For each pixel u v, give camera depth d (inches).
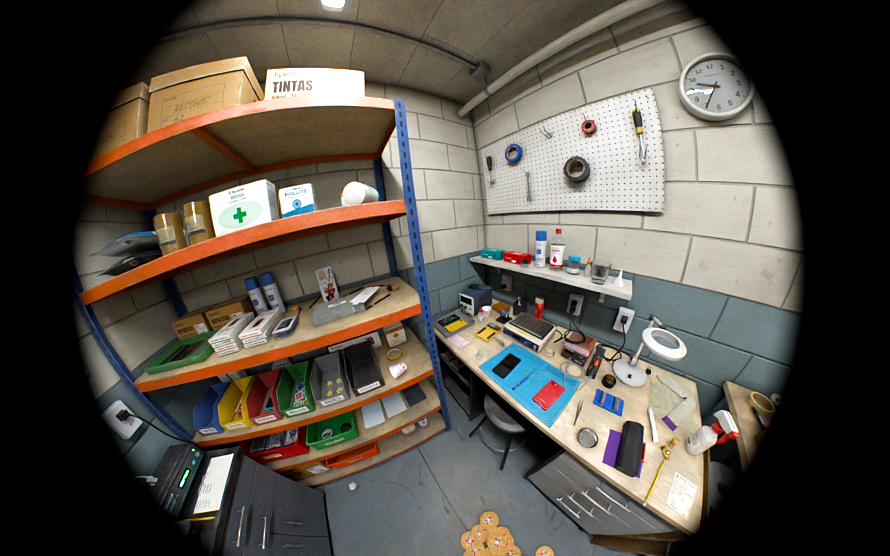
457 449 30.57
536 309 34.68
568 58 12.66
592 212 22.23
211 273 15.86
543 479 14.46
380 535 10.60
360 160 27.43
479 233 47.67
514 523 11.53
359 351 28.69
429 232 39.31
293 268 25.24
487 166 37.84
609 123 13.62
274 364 22.66
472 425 36.91
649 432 7.06
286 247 23.87
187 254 6.66
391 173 31.36
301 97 9.35
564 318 31.79
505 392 21.13
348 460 22.96
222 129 7.02
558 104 19.14
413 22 10.85
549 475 13.42
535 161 27.87
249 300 19.24
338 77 12.02
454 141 36.97
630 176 14.37
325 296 24.29
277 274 23.66
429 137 33.41
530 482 18.84
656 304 14.71
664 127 7.56
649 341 9.62
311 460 16.48
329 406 18.70
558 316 33.15
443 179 37.95
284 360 24.19
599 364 19.86
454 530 12.12
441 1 7.57
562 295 31.53
